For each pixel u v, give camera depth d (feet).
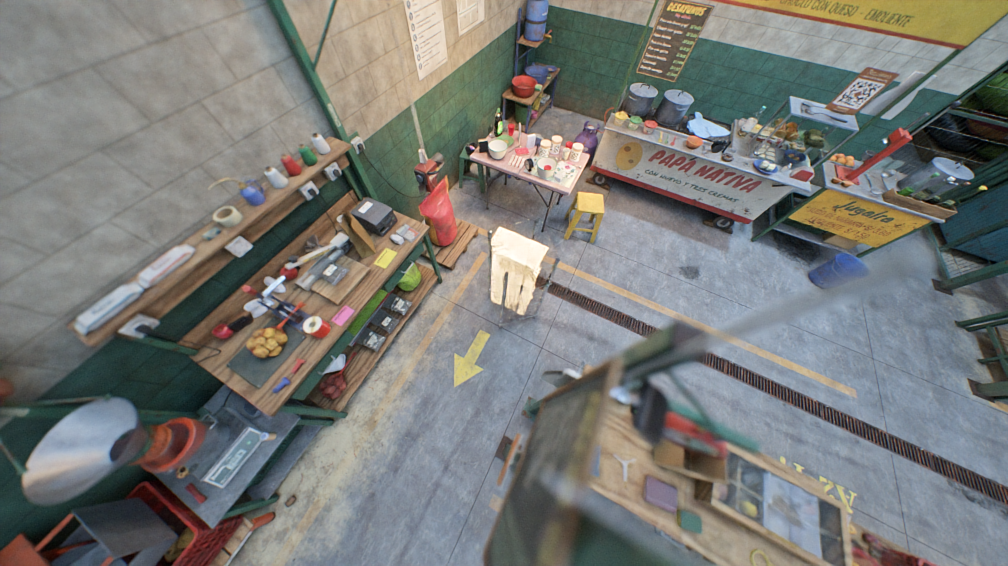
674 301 9.041
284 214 5.132
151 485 5.030
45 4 2.668
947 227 10.333
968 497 6.524
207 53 3.766
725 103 11.478
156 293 3.863
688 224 10.777
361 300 5.740
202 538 4.791
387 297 8.258
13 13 2.556
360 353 7.452
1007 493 6.596
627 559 0.814
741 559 3.939
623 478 4.399
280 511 6.161
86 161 3.259
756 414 7.364
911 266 0.704
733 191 9.190
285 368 5.022
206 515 4.861
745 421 7.273
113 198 3.561
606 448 4.603
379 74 6.270
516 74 12.123
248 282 5.470
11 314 3.234
